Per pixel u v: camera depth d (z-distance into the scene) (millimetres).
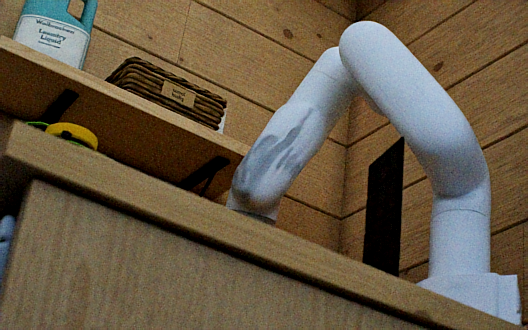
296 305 750
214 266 716
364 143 1739
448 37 1621
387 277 807
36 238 633
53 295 625
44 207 646
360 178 1705
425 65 1654
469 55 1544
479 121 1454
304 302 756
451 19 1634
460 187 1086
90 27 1393
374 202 932
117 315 649
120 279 662
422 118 1047
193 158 1428
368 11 1921
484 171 1097
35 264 625
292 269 748
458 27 1605
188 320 683
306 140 1213
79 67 1329
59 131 1069
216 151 1399
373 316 796
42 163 645
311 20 1869
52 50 1309
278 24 1806
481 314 865
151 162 1457
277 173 1200
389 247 869
